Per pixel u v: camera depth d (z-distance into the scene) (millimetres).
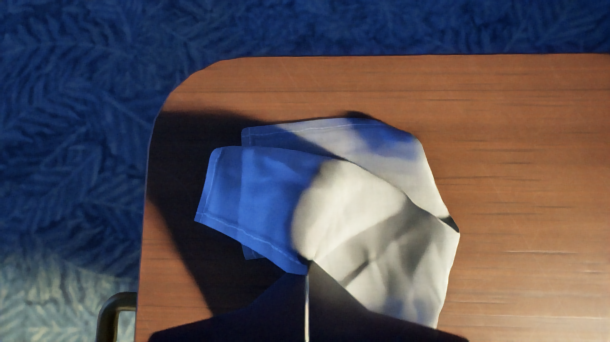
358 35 1136
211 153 175
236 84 184
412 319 154
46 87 1169
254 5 1171
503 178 170
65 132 1143
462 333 161
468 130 174
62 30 1196
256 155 163
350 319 77
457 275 165
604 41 1090
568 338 159
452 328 162
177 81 1147
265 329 73
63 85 1167
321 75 183
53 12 1208
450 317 162
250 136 179
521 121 174
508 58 178
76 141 1136
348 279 164
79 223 1097
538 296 162
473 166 172
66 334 1051
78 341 1046
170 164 180
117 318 226
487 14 1123
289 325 75
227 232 156
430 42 1120
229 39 1158
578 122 172
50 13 1208
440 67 180
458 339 69
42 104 1161
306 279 108
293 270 111
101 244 1084
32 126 1152
